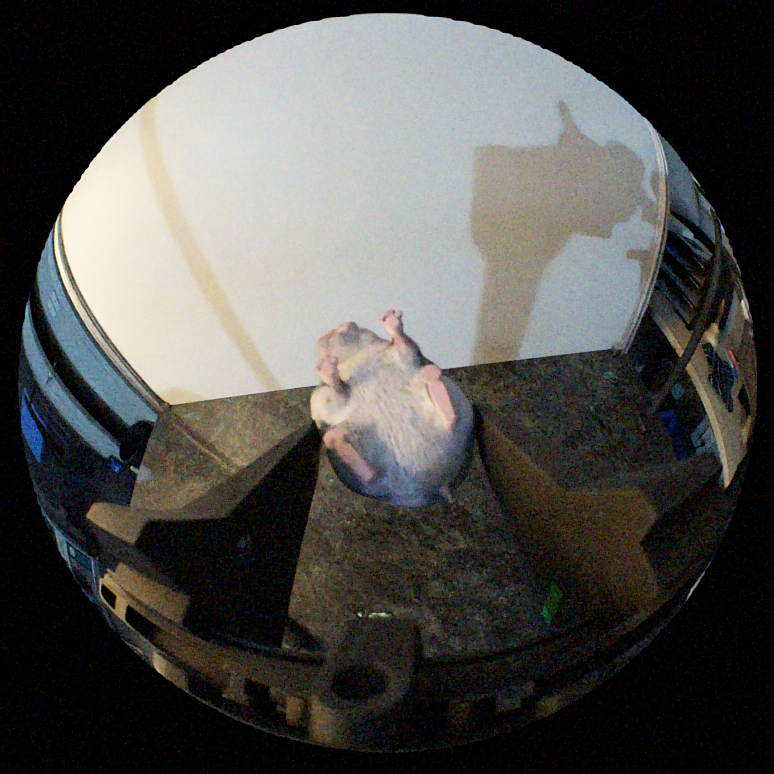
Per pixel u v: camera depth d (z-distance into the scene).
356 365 0.112
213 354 0.497
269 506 0.070
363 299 0.424
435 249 0.362
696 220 0.378
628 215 0.279
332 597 0.323
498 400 0.480
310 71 0.166
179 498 0.449
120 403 1.138
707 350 0.387
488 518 0.362
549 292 0.407
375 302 0.428
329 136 0.242
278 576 0.067
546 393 0.469
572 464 0.055
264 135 0.228
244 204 0.296
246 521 0.060
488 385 0.503
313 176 0.280
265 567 0.063
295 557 0.078
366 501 0.410
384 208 0.318
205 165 0.241
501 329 0.470
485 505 0.375
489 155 0.257
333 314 0.443
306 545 0.377
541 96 0.174
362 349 0.119
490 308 0.437
